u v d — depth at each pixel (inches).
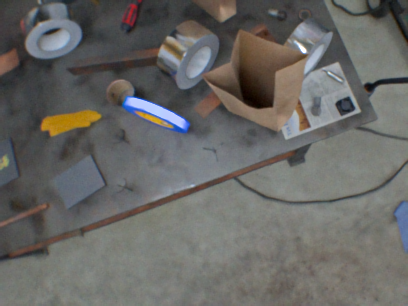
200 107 28.15
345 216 59.43
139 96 27.53
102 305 55.45
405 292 56.60
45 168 27.03
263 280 56.89
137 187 26.79
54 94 28.50
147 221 58.91
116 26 29.99
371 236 58.68
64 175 26.68
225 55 29.43
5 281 55.85
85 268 56.85
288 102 23.92
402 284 56.91
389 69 65.81
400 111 63.89
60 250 57.41
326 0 69.11
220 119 28.12
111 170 27.07
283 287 56.67
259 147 27.62
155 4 30.51
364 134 62.82
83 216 26.22
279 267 57.39
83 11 30.38
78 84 28.71
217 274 57.04
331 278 57.07
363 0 69.21
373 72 65.63
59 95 28.48
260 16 30.32
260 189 60.33
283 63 19.47
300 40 24.15
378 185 60.71
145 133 27.79
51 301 55.20
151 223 58.84
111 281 56.48
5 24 30.17
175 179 26.96
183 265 57.33
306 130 27.94
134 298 55.93
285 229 58.82
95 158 27.28
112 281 56.49
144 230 58.56
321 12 30.47
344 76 29.06
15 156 27.16
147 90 28.63
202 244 58.14
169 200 50.23
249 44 18.96
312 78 28.99
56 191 26.62
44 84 28.71
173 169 27.14
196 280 56.78
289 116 27.58
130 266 57.15
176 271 57.09
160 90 28.65
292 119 28.15
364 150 62.13
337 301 56.23
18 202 26.32
